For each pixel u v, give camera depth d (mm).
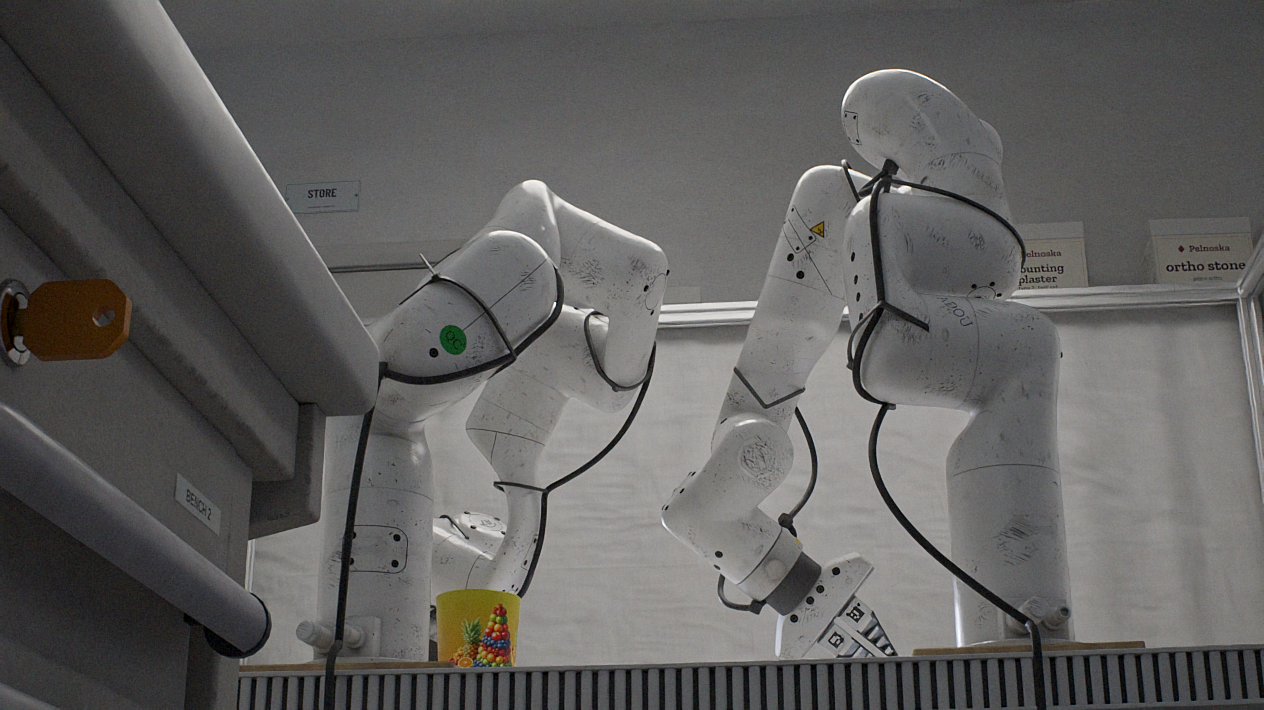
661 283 1750
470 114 3913
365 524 1465
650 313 1757
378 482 1478
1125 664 1282
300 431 824
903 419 2751
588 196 3812
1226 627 2592
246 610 697
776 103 3852
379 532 1463
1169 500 2662
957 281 1532
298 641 2714
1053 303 2754
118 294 545
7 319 539
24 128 534
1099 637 2596
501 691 1320
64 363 587
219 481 743
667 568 2704
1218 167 3700
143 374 660
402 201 3851
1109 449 2704
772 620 2654
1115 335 2770
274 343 760
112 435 627
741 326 2834
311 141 3927
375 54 3993
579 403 2815
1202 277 3416
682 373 2814
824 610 1766
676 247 3750
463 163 3870
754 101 3858
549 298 1557
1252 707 1274
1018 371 1464
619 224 3781
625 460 2774
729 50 3910
